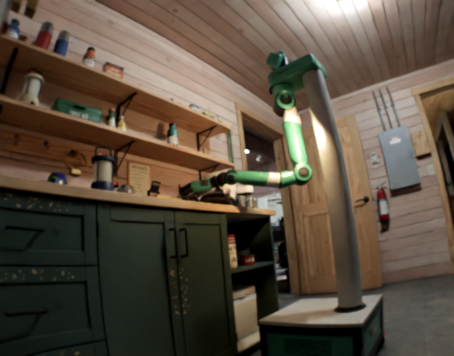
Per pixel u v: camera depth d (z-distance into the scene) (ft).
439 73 8.013
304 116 11.684
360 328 2.807
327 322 3.175
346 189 3.909
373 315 3.284
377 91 9.671
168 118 6.051
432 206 7.818
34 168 3.658
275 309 5.354
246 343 4.437
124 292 2.815
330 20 6.485
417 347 3.281
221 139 7.857
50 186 2.370
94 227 2.723
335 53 7.941
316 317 3.515
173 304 3.276
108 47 5.287
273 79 4.820
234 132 8.498
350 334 2.874
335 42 7.406
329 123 4.175
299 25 6.733
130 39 5.848
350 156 9.512
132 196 3.150
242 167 8.369
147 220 3.312
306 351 3.232
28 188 2.176
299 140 4.642
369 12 6.037
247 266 4.938
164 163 5.940
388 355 3.284
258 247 5.879
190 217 3.913
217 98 8.192
